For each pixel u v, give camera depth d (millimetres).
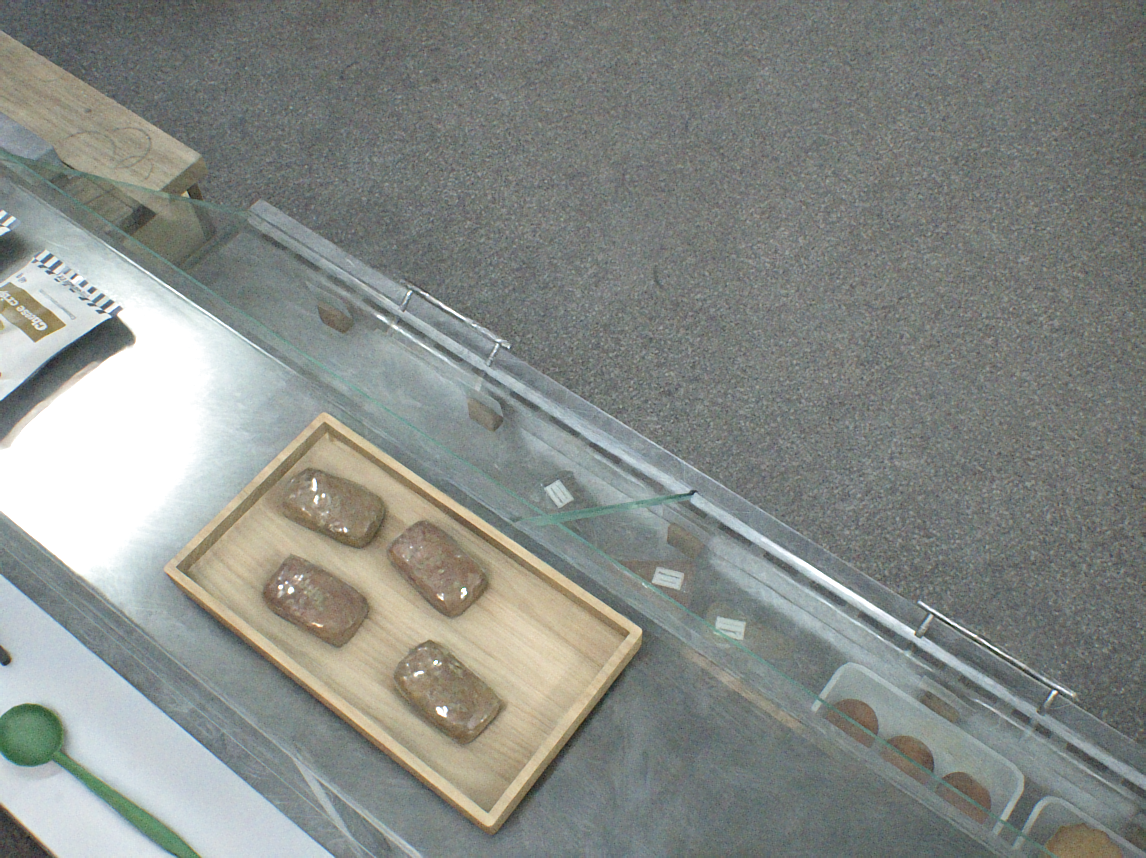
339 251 1900
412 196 3001
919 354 2723
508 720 1007
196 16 3364
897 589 2427
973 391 2669
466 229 2941
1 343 1179
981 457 2581
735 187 2995
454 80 3212
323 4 3380
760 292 2823
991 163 3019
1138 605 2399
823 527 2502
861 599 1552
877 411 2647
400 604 1064
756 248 2892
